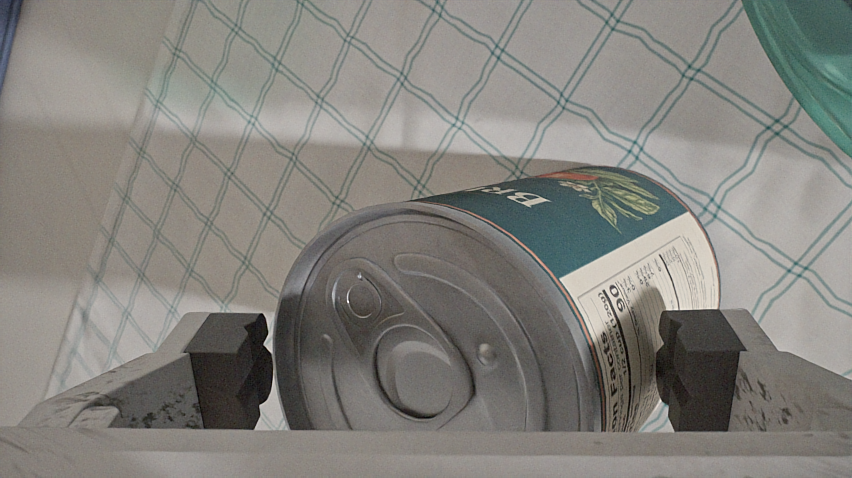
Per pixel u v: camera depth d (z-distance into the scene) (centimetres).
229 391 12.2
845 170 17.1
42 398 40.7
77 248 36.3
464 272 11.8
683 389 12.0
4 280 41.2
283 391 14.3
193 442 8.4
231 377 12.1
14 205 39.3
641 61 19.4
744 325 12.0
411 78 23.6
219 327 12.7
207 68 28.9
